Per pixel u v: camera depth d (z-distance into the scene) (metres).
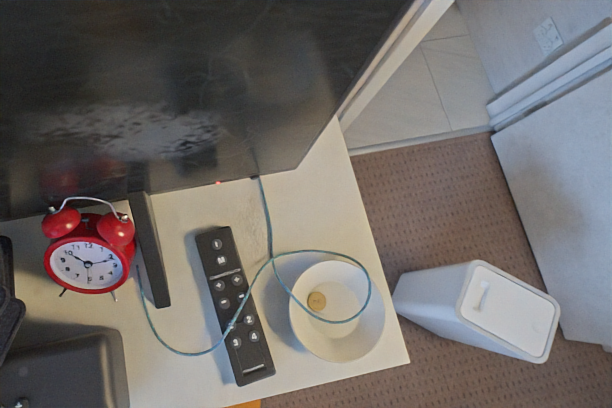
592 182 1.185
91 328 0.411
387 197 1.480
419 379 1.306
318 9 0.159
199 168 0.333
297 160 0.369
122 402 0.353
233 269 0.419
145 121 0.225
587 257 1.234
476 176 1.522
